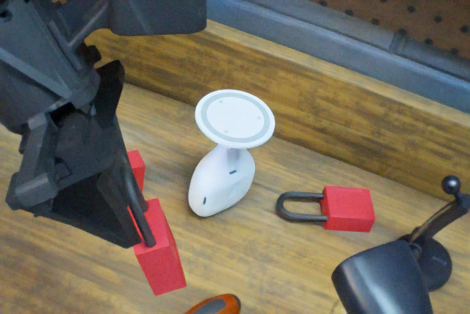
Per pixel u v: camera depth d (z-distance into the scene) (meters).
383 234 0.718
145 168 0.725
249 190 0.728
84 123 0.359
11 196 0.365
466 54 0.660
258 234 0.693
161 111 0.783
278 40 0.754
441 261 0.682
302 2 0.714
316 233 0.705
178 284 0.460
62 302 0.609
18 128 0.395
